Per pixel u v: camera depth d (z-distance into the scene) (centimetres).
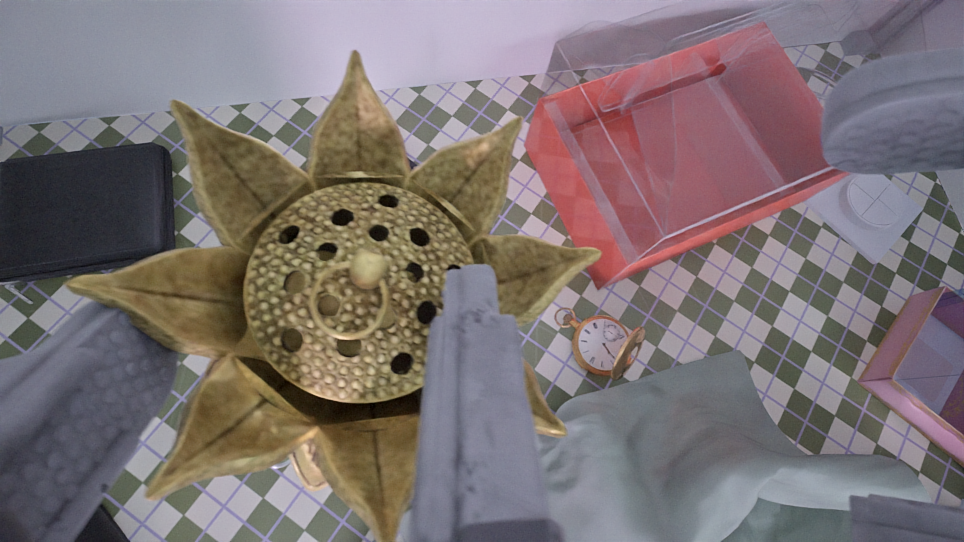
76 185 40.7
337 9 38.8
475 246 15.7
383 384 13.0
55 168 41.0
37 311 40.2
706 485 33.9
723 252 47.1
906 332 43.7
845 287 47.1
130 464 37.7
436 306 13.5
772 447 39.0
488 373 8.5
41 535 9.2
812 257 47.7
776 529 40.0
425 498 6.6
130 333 11.7
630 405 39.7
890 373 41.6
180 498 37.3
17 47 37.0
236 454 11.5
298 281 14.7
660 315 44.7
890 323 46.5
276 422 12.8
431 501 6.6
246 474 38.2
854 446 42.9
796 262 47.4
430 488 6.7
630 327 44.2
